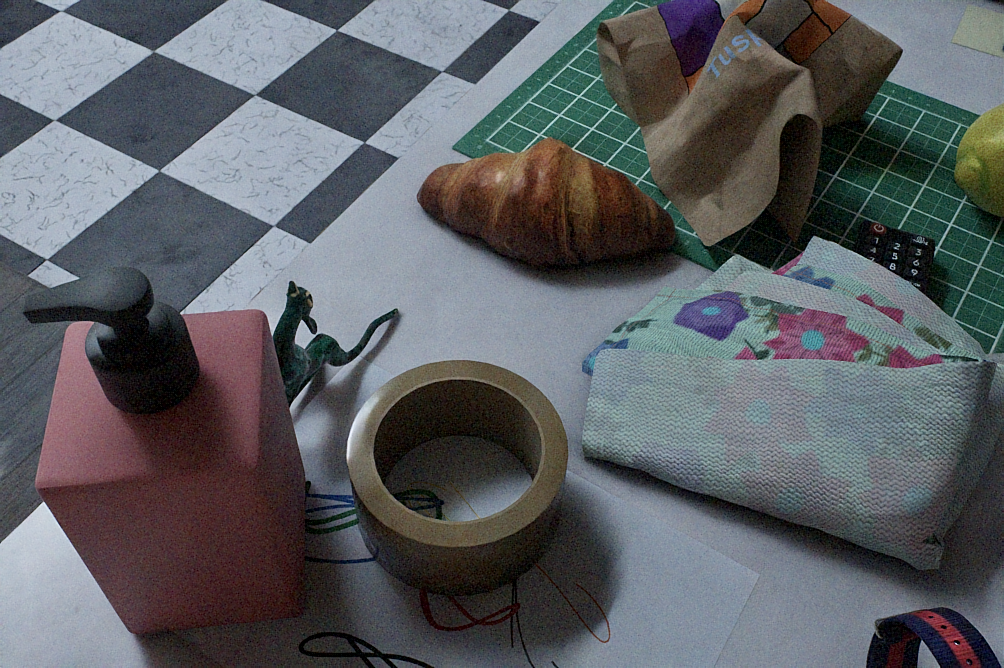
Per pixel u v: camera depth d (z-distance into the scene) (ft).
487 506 1.583
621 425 1.621
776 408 1.564
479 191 1.892
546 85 2.278
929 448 1.483
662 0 2.517
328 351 1.660
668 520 1.577
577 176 1.868
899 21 2.499
